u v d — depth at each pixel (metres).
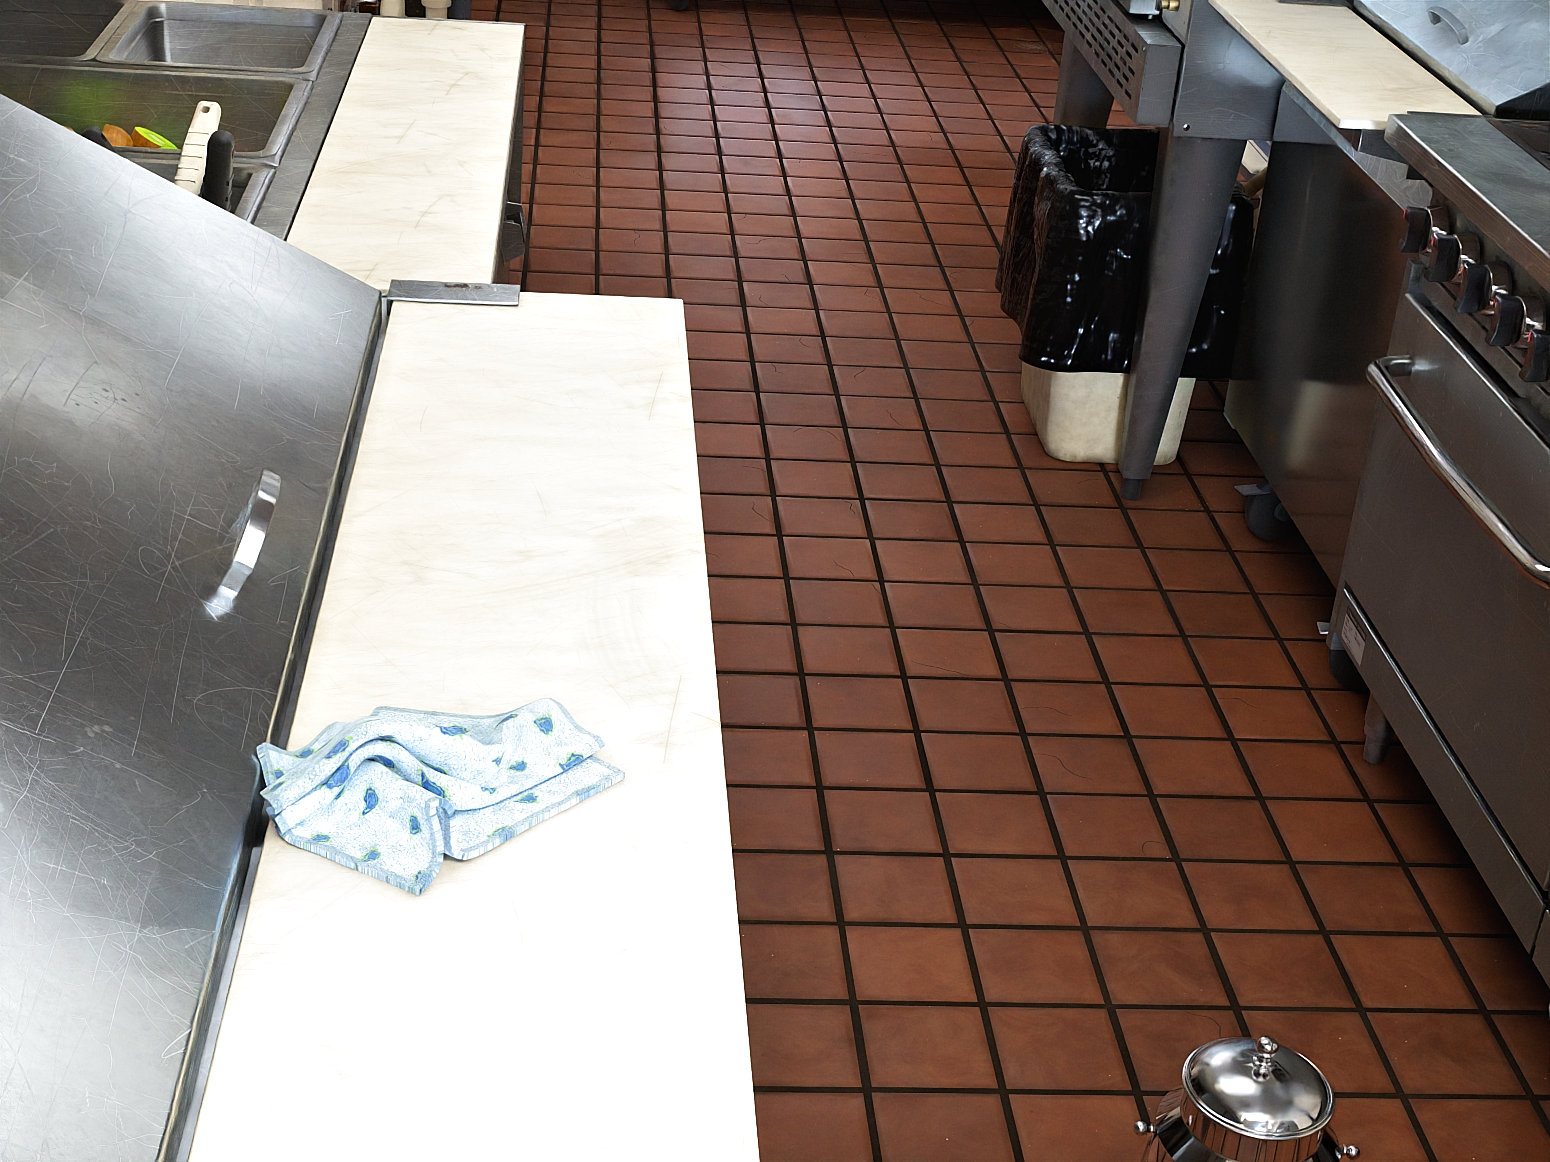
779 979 2.607
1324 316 3.268
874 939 2.689
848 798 2.964
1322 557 3.243
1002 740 3.125
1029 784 3.027
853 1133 2.379
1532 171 2.570
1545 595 2.410
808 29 6.779
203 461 1.479
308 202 2.304
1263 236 3.571
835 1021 2.546
